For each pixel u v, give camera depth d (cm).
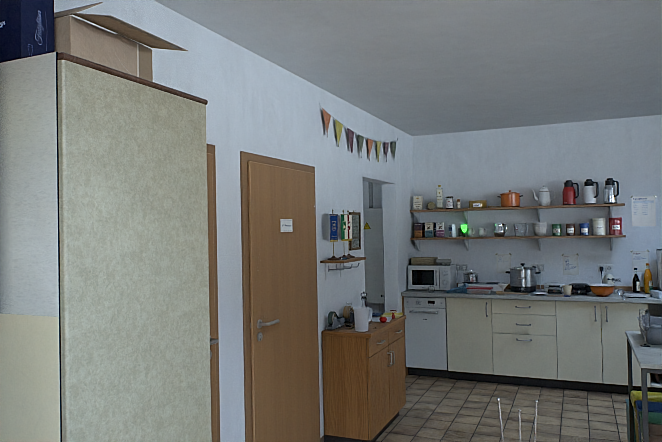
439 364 587.0
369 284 655.2
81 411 142.8
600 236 557.9
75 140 143.4
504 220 617.7
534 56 355.8
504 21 293.5
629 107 520.1
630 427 378.4
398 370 459.9
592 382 535.2
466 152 634.7
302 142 393.9
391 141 584.8
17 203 146.1
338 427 406.1
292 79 382.5
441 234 627.4
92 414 146.0
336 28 298.5
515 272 577.7
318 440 397.1
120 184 157.1
